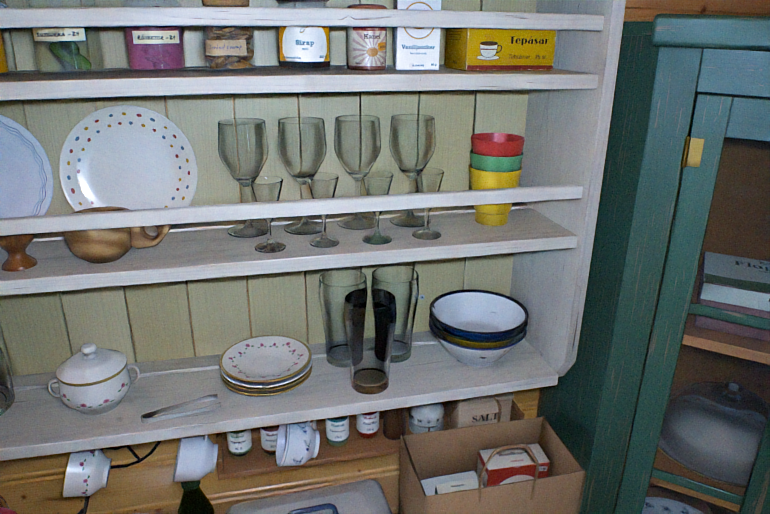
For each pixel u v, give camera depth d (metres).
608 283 0.972
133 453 1.036
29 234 0.726
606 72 0.784
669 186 0.859
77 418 0.841
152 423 0.835
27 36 0.780
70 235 0.724
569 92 0.869
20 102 0.807
